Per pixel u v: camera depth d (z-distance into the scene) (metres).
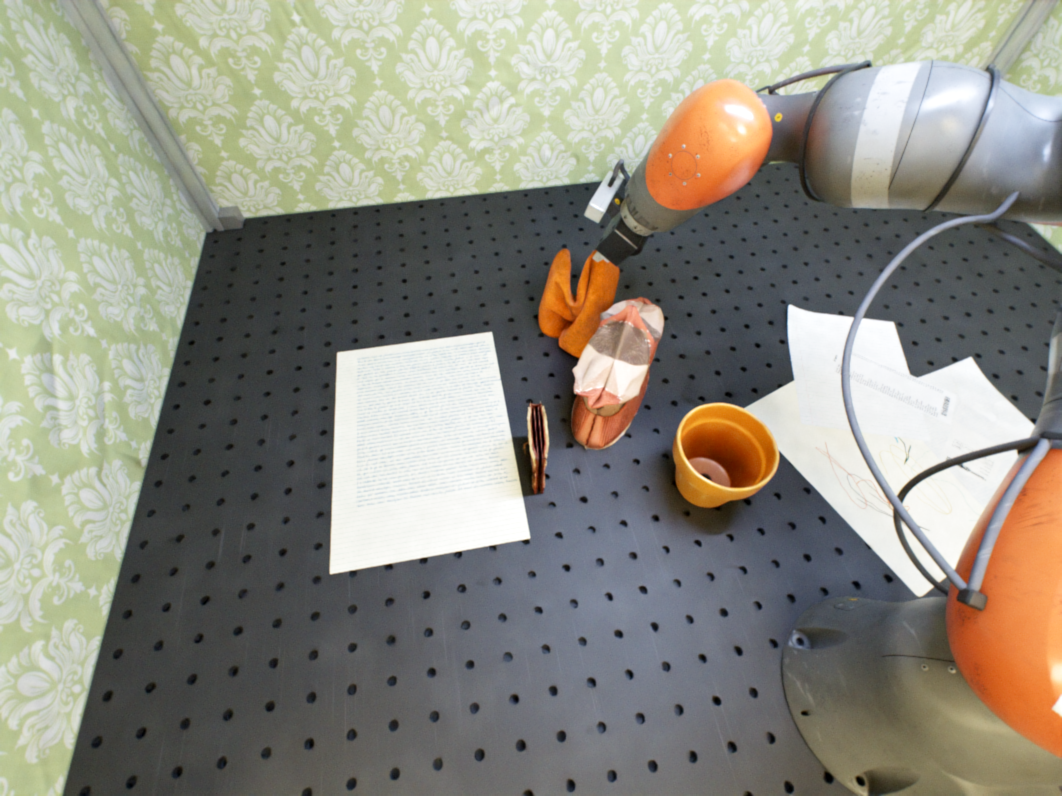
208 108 0.989
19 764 0.553
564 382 0.936
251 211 1.178
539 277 1.089
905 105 0.471
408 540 0.770
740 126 0.567
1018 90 0.471
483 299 1.052
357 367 0.950
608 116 1.150
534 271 1.100
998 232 0.523
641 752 0.626
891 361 0.970
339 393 0.917
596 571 0.747
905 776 0.549
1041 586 0.341
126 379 0.817
